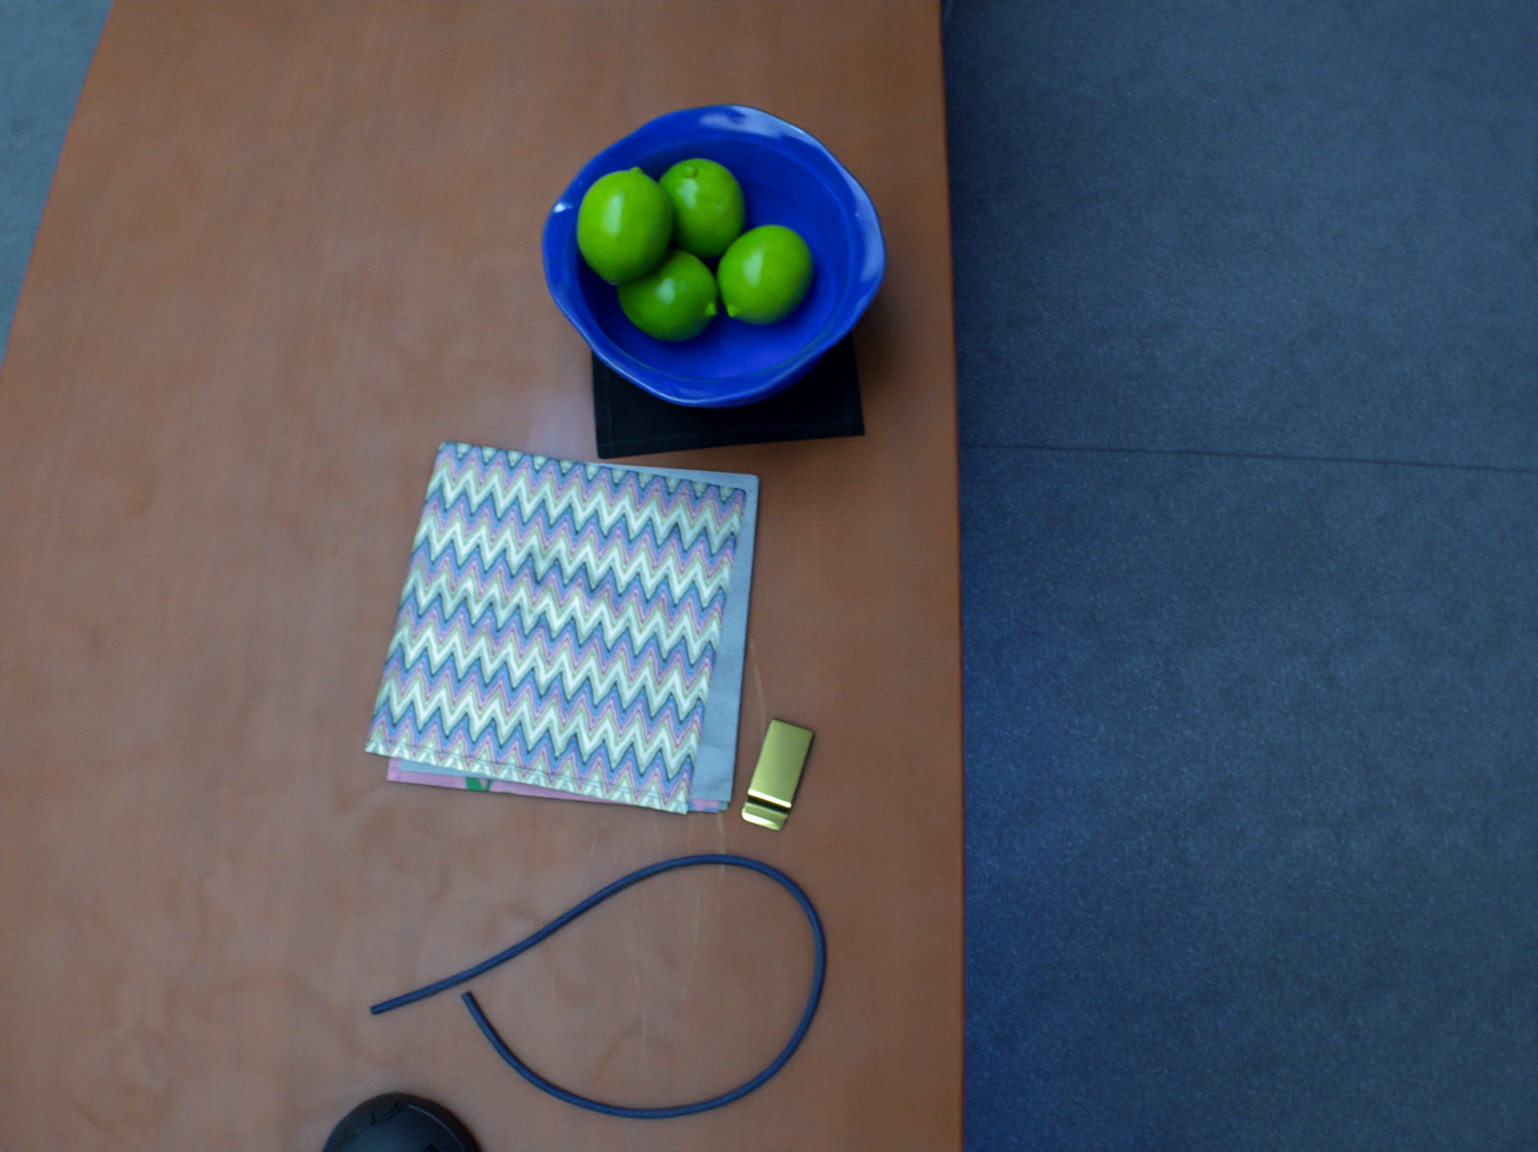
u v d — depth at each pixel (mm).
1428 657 1408
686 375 698
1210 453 1478
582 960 632
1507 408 1497
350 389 719
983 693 1401
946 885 642
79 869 643
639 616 676
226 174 762
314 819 652
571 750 657
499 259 741
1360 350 1517
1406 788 1367
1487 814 1357
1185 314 1528
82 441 712
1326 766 1375
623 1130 609
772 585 685
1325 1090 1278
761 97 772
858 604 682
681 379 626
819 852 647
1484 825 1354
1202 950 1322
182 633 679
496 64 782
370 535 694
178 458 708
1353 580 1434
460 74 780
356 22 795
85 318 735
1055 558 1443
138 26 802
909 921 637
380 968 631
